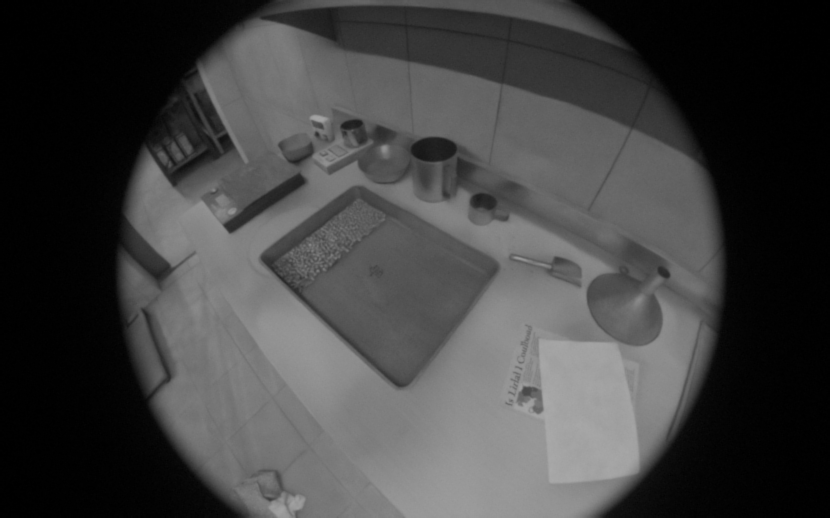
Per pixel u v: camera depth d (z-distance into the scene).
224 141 2.749
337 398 0.402
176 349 1.354
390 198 0.665
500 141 0.575
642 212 0.458
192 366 1.299
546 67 0.413
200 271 1.677
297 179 0.687
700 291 0.433
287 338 0.461
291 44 0.811
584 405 0.377
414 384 0.377
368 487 0.996
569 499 0.307
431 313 0.478
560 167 0.520
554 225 0.591
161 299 1.556
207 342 1.380
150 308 1.517
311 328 0.471
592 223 0.525
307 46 0.769
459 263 0.540
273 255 0.549
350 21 0.602
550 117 0.468
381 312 0.484
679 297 0.470
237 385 1.244
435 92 0.599
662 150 0.370
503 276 0.519
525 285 0.505
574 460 0.335
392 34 0.560
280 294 0.515
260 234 0.614
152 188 2.357
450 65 0.528
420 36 0.522
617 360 0.411
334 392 0.407
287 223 0.631
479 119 0.573
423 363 0.427
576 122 0.442
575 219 0.548
